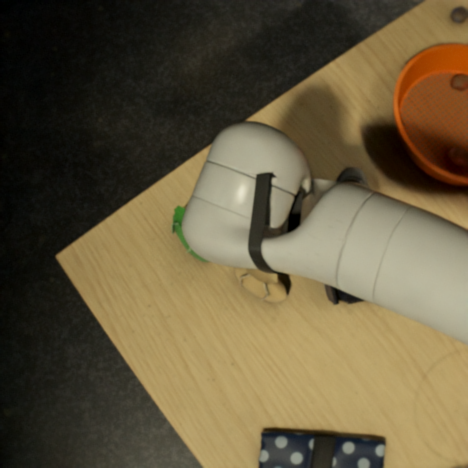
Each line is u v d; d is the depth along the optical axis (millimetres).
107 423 1464
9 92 1690
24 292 1551
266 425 748
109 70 1689
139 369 772
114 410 1471
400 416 742
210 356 772
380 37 867
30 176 1625
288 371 763
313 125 838
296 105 846
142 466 1436
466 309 376
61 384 1491
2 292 1553
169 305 789
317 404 751
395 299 407
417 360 758
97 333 1518
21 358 1511
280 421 749
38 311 1538
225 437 747
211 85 1662
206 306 787
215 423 752
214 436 748
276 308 782
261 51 1680
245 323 780
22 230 1590
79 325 1525
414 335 765
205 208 458
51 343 1517
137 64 1689
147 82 1674
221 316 783
